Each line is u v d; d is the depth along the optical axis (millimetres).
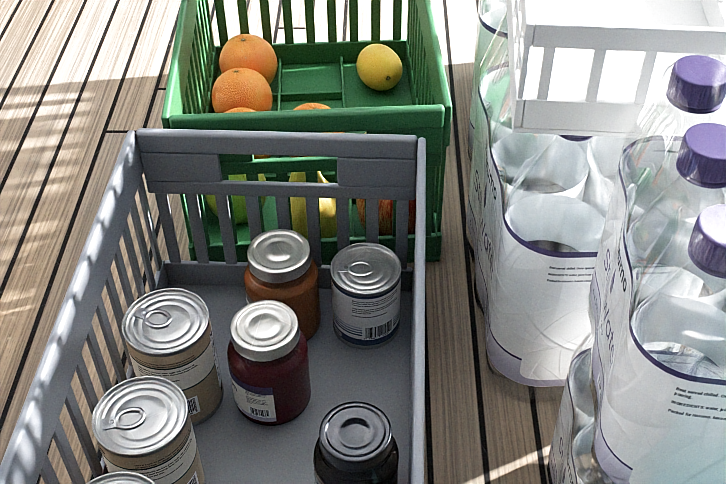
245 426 856
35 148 1165
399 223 909
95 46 1332
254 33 1354
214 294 974
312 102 1218
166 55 1314
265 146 848
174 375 801
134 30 1362
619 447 531
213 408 862
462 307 970
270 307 823
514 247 761
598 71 630
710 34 602
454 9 1399
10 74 1283
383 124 877
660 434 500
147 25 1372
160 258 954
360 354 916
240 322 810
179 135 845
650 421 498
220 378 868
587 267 748
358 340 913
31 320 961
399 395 880
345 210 900
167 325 805
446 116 880
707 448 500
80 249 1035
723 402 472
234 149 853
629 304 505
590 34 610
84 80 1271
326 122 871
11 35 1355
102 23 1377
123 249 1035
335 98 1220
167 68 1291
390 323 909
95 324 956
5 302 979
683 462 512
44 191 1106
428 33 984
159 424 732
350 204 1056
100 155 1154
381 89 1214
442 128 890
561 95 695
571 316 789
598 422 563
